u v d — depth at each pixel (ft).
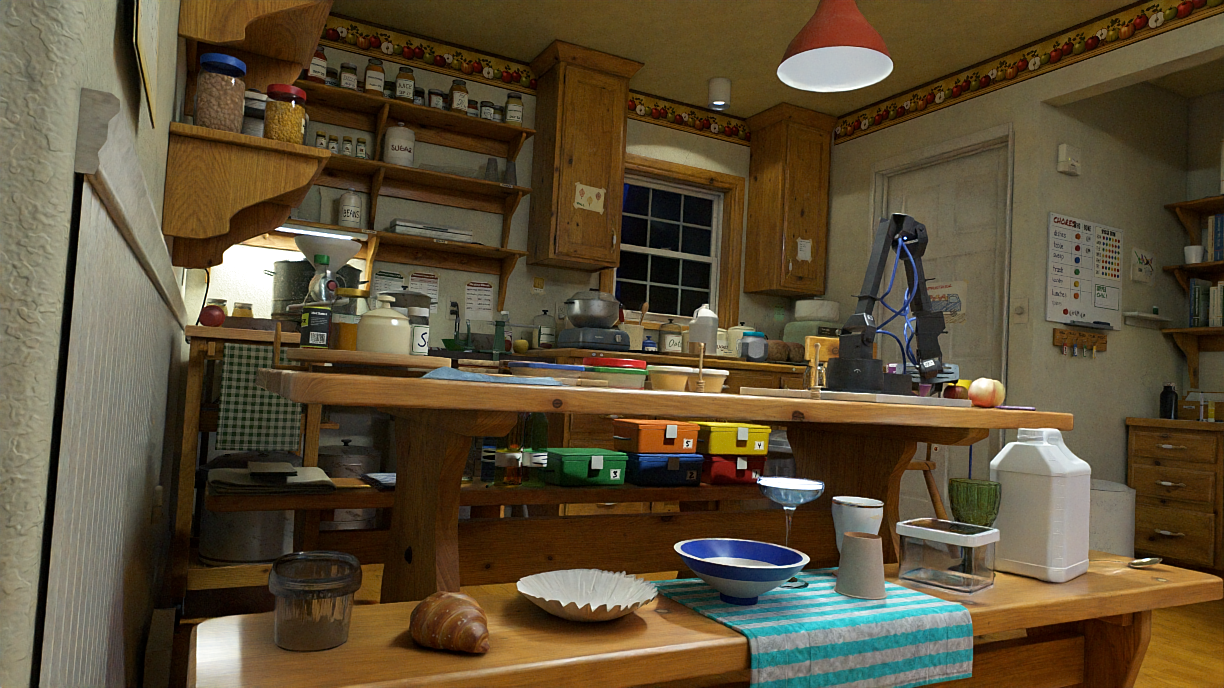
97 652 2.982
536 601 3.238
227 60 5.225
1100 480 11.229
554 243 12.732
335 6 11.946
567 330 12.521
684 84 14.241
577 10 11.639
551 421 12.144
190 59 6.441
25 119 1.730
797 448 7.228
